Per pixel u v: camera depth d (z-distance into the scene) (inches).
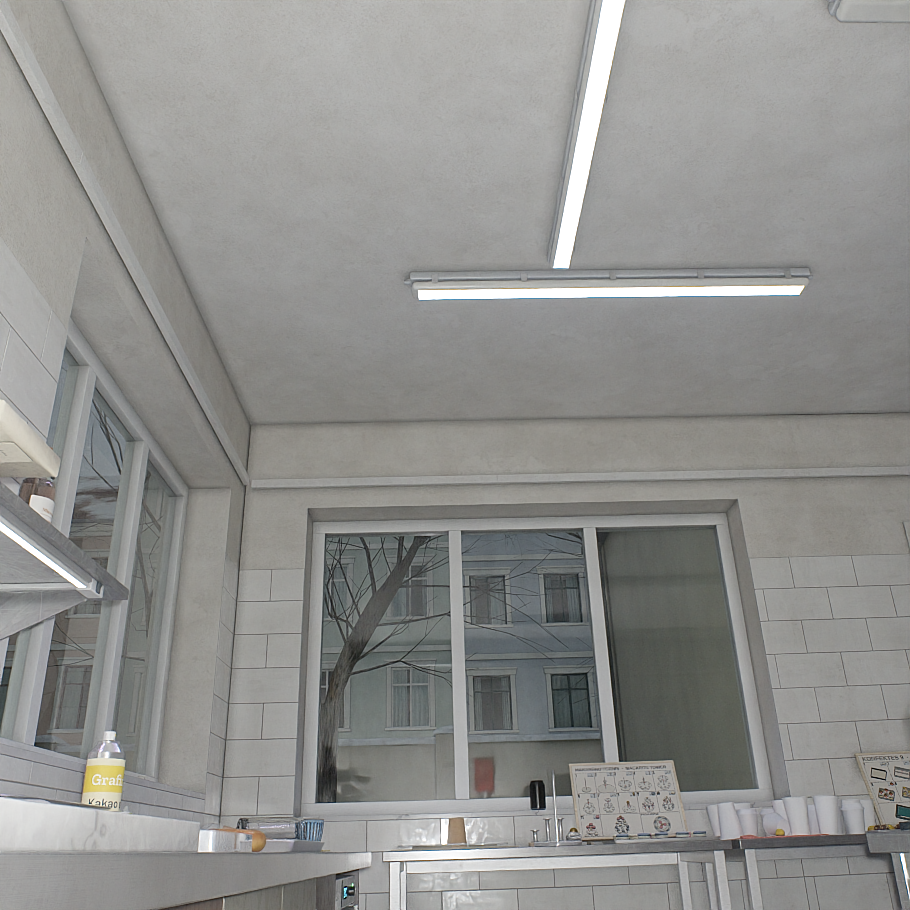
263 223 112.55
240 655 145.77
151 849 28.86
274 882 40.98
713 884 129.28
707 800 143.90
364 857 87.87
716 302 131.97
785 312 134.94
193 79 91.19
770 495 160.05
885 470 161.36
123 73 90.13
